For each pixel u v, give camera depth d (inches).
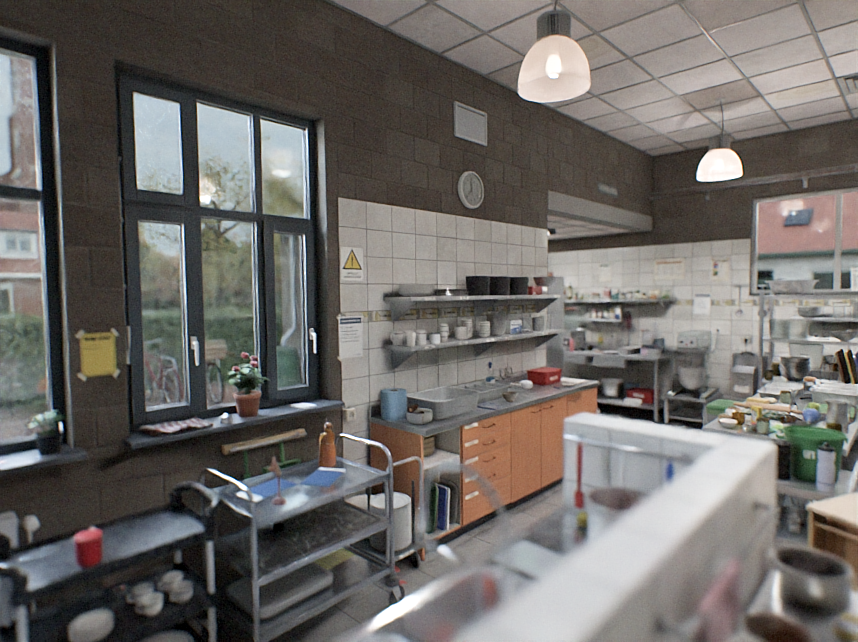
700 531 48.07
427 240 167.65
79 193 98.99
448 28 152.97
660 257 299.36
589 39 160.71
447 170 173.94
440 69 170.13
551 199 221.25
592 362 331.23
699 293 285.71
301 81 132.99
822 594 59.79
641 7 142.88
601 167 254.19
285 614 98.85
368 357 151.14
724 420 136.03
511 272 201.71
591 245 328.66
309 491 104.89
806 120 239.85
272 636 93.59
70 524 99.24
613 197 264.81
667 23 151.70
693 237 286.99
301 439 135.75
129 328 107.68
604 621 33.81
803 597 60.75
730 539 55.71
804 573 66.97
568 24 116.72
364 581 109.57
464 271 181.34
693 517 48.66
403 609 59.80
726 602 46.91
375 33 150.09
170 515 96.29
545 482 180.39
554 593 36.62
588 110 223.26
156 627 82.09
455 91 175.64
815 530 88.32
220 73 117.93
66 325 98.45
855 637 54.65
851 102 217.47
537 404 175.43
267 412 127.86
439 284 172.37
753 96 209.50
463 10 143.37
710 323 282.62
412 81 161.19
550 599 35.91
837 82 195.62
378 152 152.06
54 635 80.42
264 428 127.93
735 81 193.65
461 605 66.38
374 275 152.02
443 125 171.76
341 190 142.82
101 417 102.55
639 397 290.76
